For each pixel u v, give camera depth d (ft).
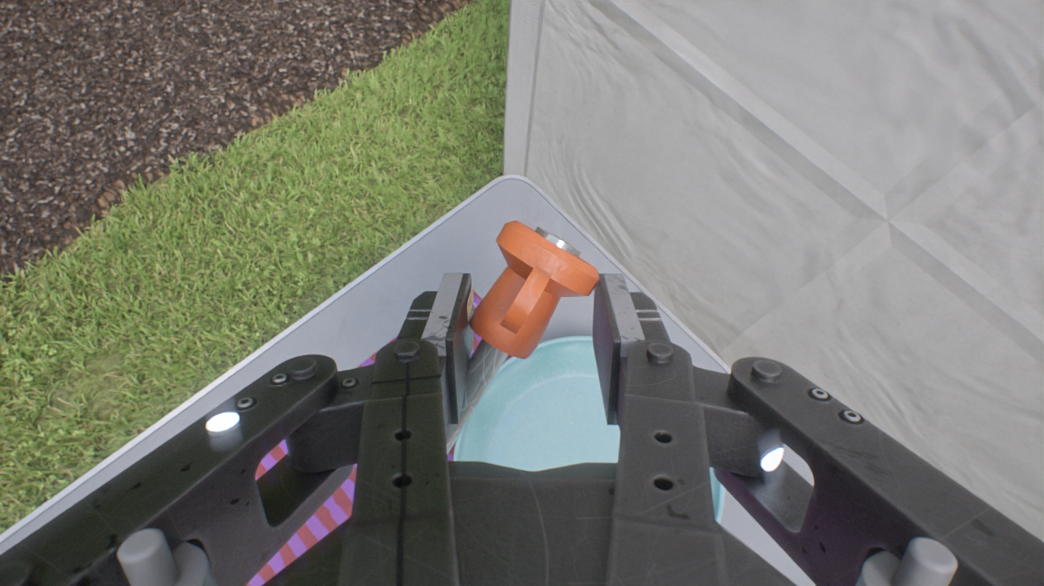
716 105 1.318
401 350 0.354
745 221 1.487
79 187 3.905
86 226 3.792
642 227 1.882
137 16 4.538
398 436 0.269
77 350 3.438
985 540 0.230
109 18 4.525
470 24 4.659
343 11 4.690
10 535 0.982
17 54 4.317
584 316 1.205
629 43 1.407
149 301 3.614
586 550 0.230
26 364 3.352
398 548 0.198
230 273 3.724
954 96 0.928
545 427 1.088
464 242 1.258
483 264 1.240
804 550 0.303
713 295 1.814
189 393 3.401
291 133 4.156
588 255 1.264
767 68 1.156
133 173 3.975
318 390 0.328
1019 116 0.877
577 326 1.195
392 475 0.242
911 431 1.503
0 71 4.242
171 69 4.343
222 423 0.297
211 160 4.041
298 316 3.633
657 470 0.244
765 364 0.338
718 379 0.361
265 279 3.692
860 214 1.207
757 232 1.479
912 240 1.152
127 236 3.714
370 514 0.223
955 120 0.950
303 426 0.336
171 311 3.597
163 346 3.440
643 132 1.577
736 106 1.276
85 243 3.729
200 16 4.576
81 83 4.246
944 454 1.461
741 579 0.218
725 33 1.180
